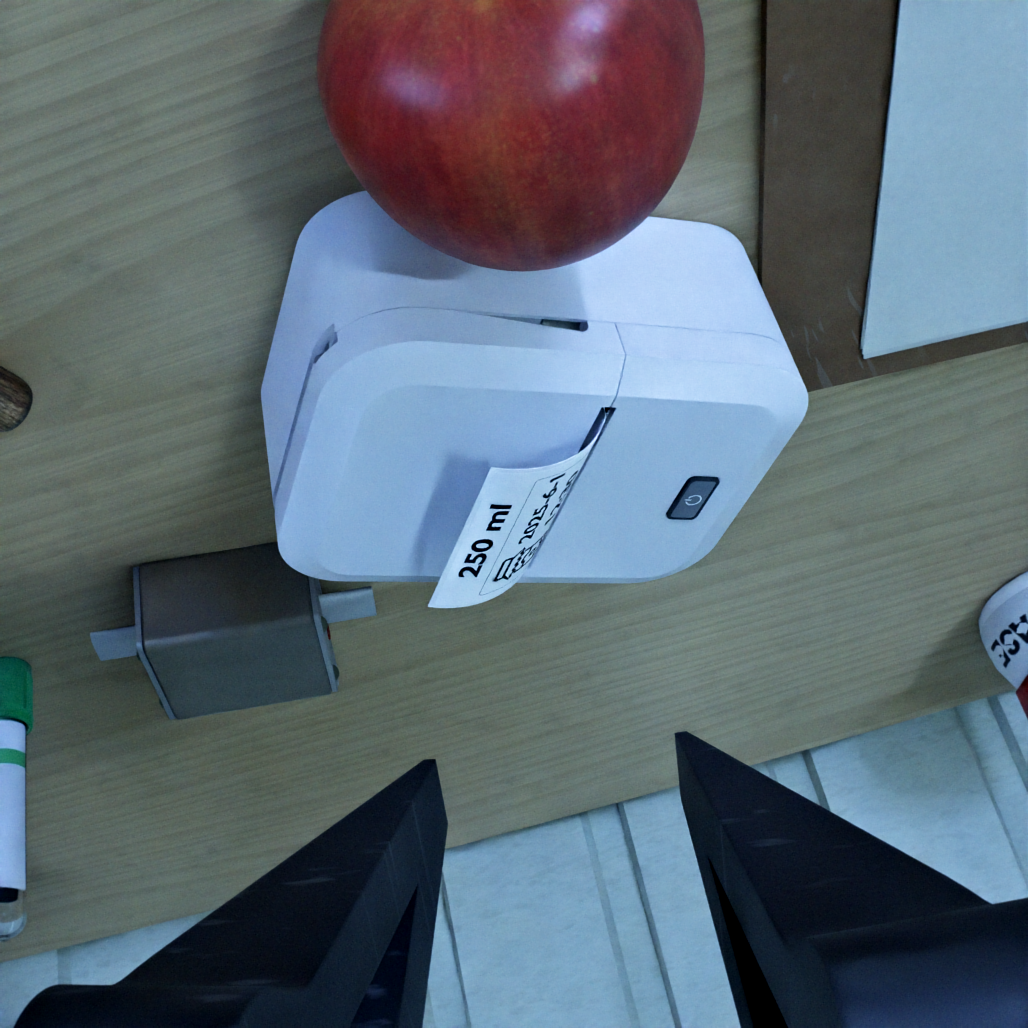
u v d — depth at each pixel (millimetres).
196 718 460
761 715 544
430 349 263
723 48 276
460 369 267
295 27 253
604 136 205
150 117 263
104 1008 105
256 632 369
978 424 405
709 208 312
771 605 472
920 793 570
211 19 248
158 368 320
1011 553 475
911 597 487
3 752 389
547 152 204
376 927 140
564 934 573
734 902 139
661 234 306
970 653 536
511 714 501
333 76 214
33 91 252
